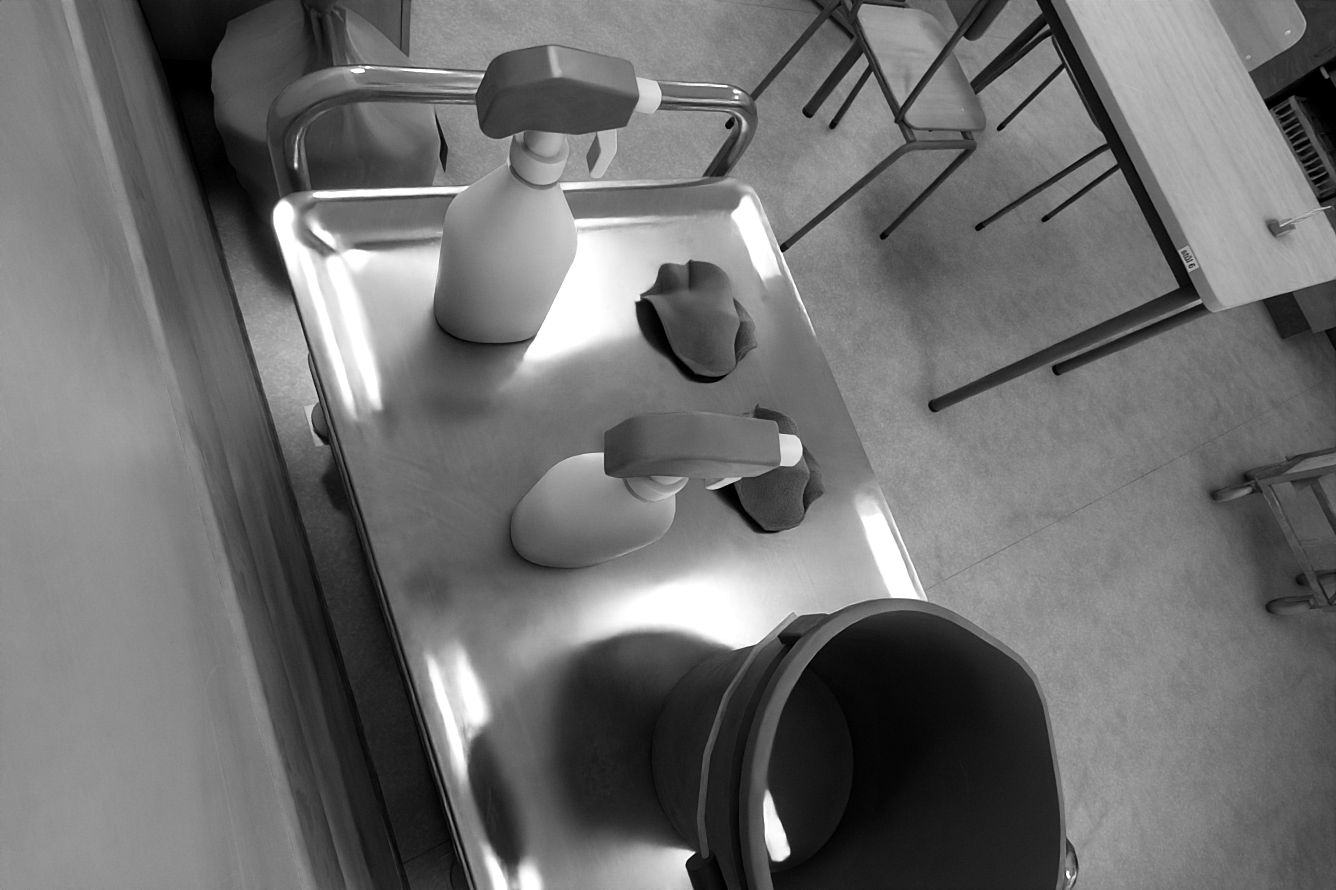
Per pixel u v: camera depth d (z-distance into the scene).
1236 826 1.967
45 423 0.201
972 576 1.793
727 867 0.357
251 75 0.991
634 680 0.514
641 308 0.619
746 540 0.595
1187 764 1.952
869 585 0.641
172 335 0.424
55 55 0.364
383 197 0.530
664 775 0.464
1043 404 2.157
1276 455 2.757
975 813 0.427
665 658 0.530
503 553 0.499
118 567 0.226
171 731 0.229
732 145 0.682
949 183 2.290
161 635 0.249
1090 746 1.801
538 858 0.450
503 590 0.491
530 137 0.354
